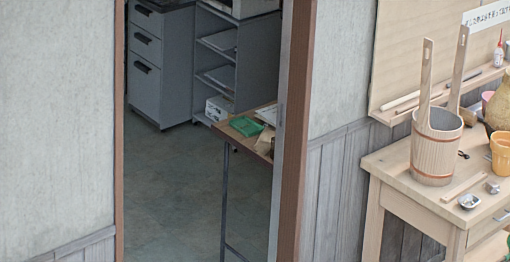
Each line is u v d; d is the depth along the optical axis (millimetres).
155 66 5992
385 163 4055
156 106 6064
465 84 4328
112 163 3099
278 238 3986
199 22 6007
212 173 5712
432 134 3822
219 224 5234
